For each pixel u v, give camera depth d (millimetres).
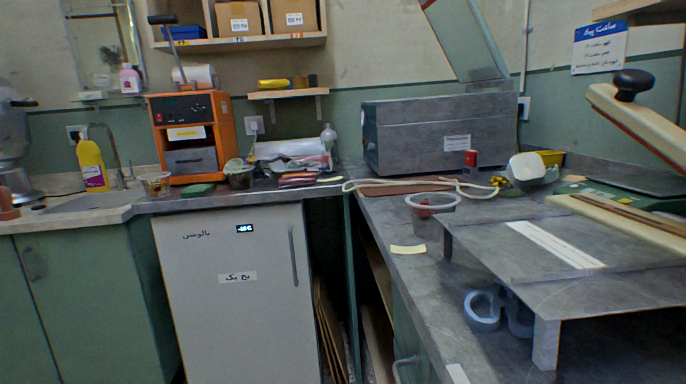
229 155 1393
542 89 1239
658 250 413
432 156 1157
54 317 1294
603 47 964
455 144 1153
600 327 391
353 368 1587
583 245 441
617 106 487
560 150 1159
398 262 580
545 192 893
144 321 1327
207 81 1387
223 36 1327
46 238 1217
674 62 784
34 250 1224
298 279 1247
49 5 1443
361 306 1878
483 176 1104
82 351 1339
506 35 1430
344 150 1695
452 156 1163
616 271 372
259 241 1198
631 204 664
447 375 350
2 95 1322
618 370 332
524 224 521
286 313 1278
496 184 942
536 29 1241
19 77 1502
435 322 422
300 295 1263
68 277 1259
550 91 1199
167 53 1452
